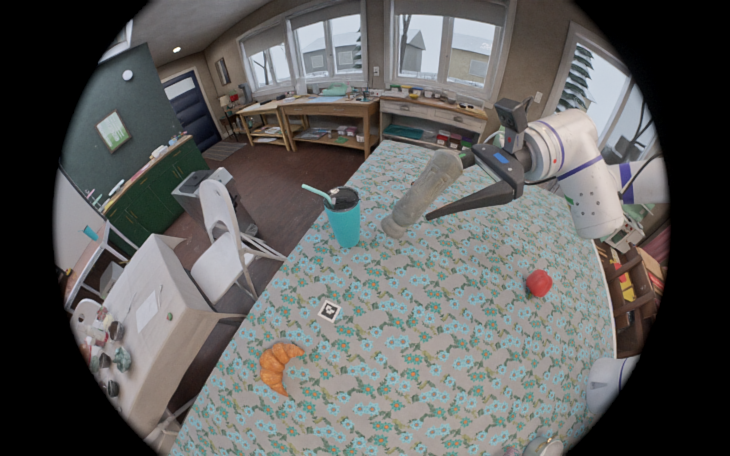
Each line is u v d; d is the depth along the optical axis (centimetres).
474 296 40.9
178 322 38.2
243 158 266.1
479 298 40.3
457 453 15.8
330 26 144.1
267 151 271.2
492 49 100.8
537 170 19.7
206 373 73.5
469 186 70.1
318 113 187.9
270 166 235.3
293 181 205.6
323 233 57.0
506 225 55.5
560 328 28.9
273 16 133.1
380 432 22.1
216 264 87.3
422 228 56.6
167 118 137.2
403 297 42.8
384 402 26.8
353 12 118.5
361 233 56.5
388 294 43.6
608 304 25.9
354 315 40.5
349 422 23.9
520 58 86.2
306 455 17.7
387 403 26.6
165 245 72.9
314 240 55.4
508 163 20.5
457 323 37.0
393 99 151.3
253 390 27.1
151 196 133.1
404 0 92.8
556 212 58.4
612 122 56.7
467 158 27.1
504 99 16.8
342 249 52.9
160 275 48.7
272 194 192.4
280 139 274.4
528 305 36.2
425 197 22.6
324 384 29.7
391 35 128.9
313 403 26.6
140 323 33.2
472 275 44.8
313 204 177.4
